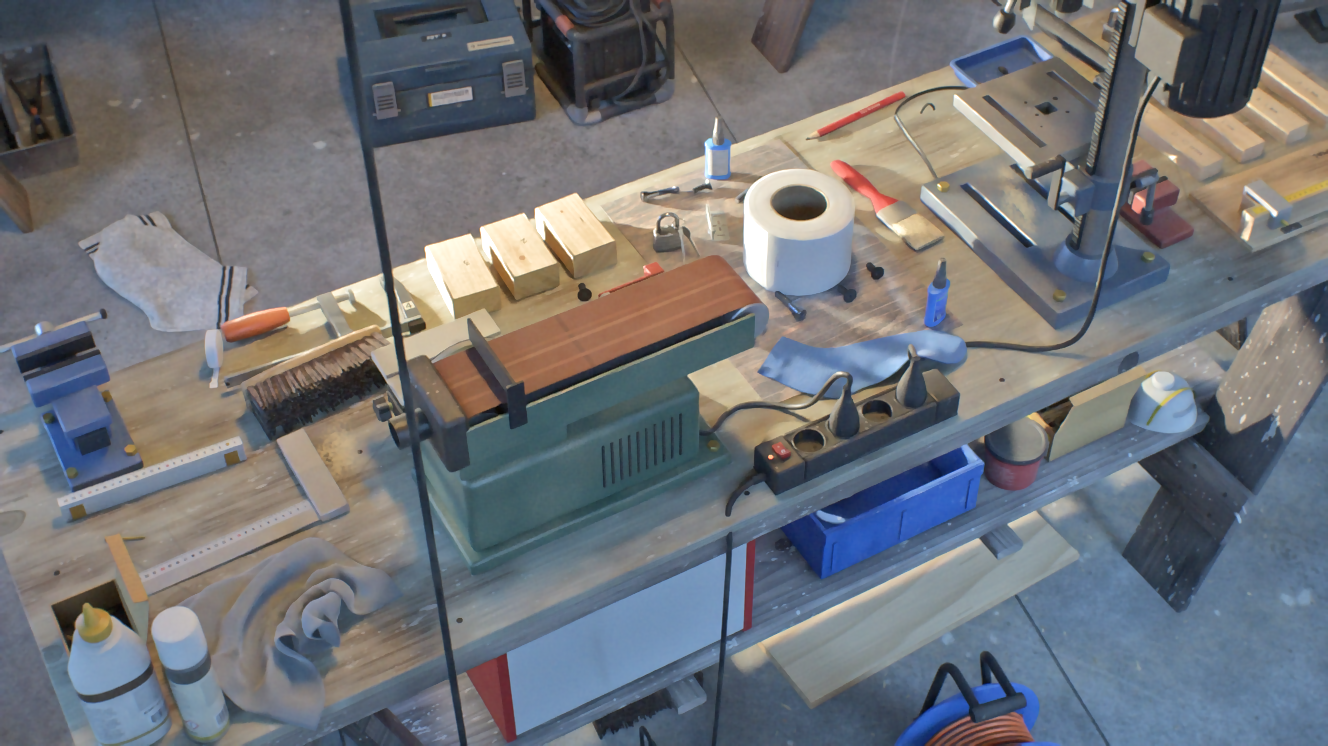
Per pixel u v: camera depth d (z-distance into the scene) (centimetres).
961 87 274.5
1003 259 248.8
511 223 254.4
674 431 218.0
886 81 426.0
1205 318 246.1
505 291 250.7
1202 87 206.3
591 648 254.2
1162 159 268.8
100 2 456.5
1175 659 306.3
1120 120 227.7
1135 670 304.8
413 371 203.2
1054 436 291.4
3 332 369.9
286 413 230.1
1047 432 292.8
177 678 190.0
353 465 227.9
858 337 242.5
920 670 305.7
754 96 422.7
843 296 248.4
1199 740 294.7
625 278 252.2
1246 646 307.9
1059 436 292.2
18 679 307.9
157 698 195.2
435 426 199.9
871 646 307.2
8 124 403.0
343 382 233.5
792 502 223.4
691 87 425.8
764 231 242.9
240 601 207.8
